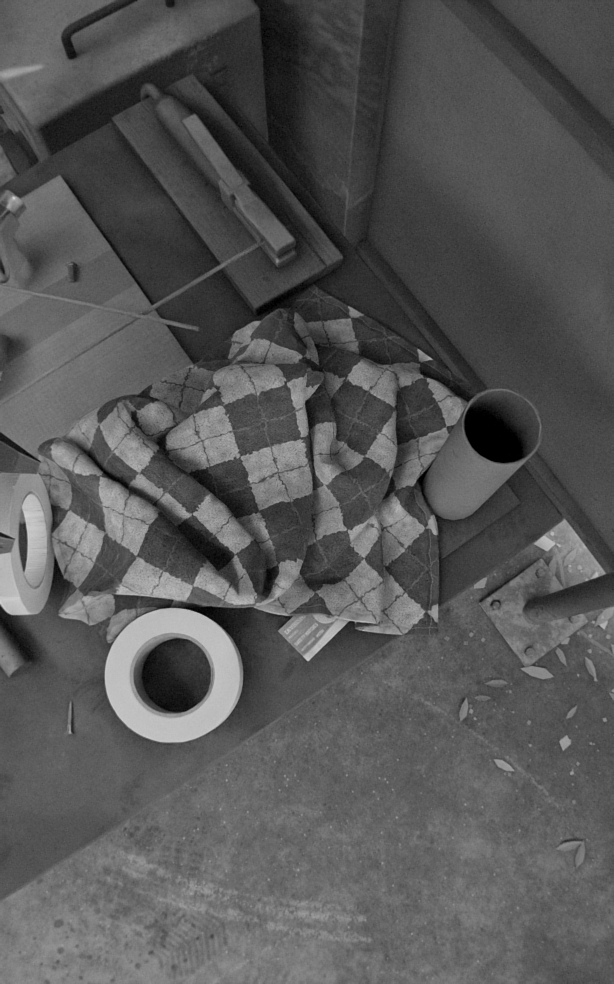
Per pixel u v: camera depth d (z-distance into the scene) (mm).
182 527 697
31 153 1103
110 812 690
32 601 670
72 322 789
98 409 708
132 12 978
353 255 809
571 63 759
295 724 1418
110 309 752
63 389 773
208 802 1388
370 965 1323
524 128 894
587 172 846
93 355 781
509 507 747
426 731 1415
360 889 1353
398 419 746
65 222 814
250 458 713
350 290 801
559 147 861
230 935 1335
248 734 706
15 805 691
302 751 1408
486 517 745
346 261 808
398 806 1386
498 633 1453
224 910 1345
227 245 792
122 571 677
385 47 1016
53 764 699
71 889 1352
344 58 1038
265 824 1379
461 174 1079
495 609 1448
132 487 695
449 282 1319
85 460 695
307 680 716
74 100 947
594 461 1241
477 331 1338
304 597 717
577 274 983
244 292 781
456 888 1353
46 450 706
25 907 1344
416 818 1381
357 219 1420
